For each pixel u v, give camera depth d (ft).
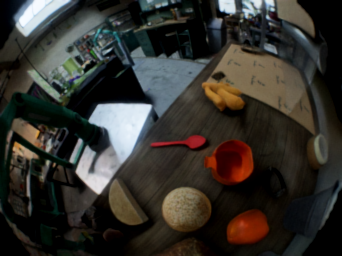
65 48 6.453
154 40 7.431
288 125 0.681
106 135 1.974
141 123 1.950
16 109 0.342
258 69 1.135
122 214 0.694
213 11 9.901
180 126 1.053
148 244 0.592
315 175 0.299
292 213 0.270
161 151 0.984
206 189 0.725
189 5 4.227
